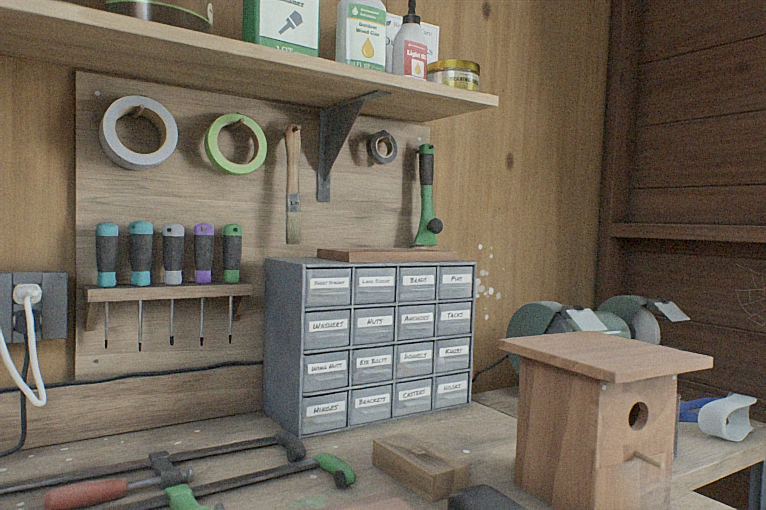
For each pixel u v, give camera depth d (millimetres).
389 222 1223
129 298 886
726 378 1440
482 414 1086
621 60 1589
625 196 1642
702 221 1487
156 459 796
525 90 1442
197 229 957
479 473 826
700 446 1072
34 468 798
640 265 1631
